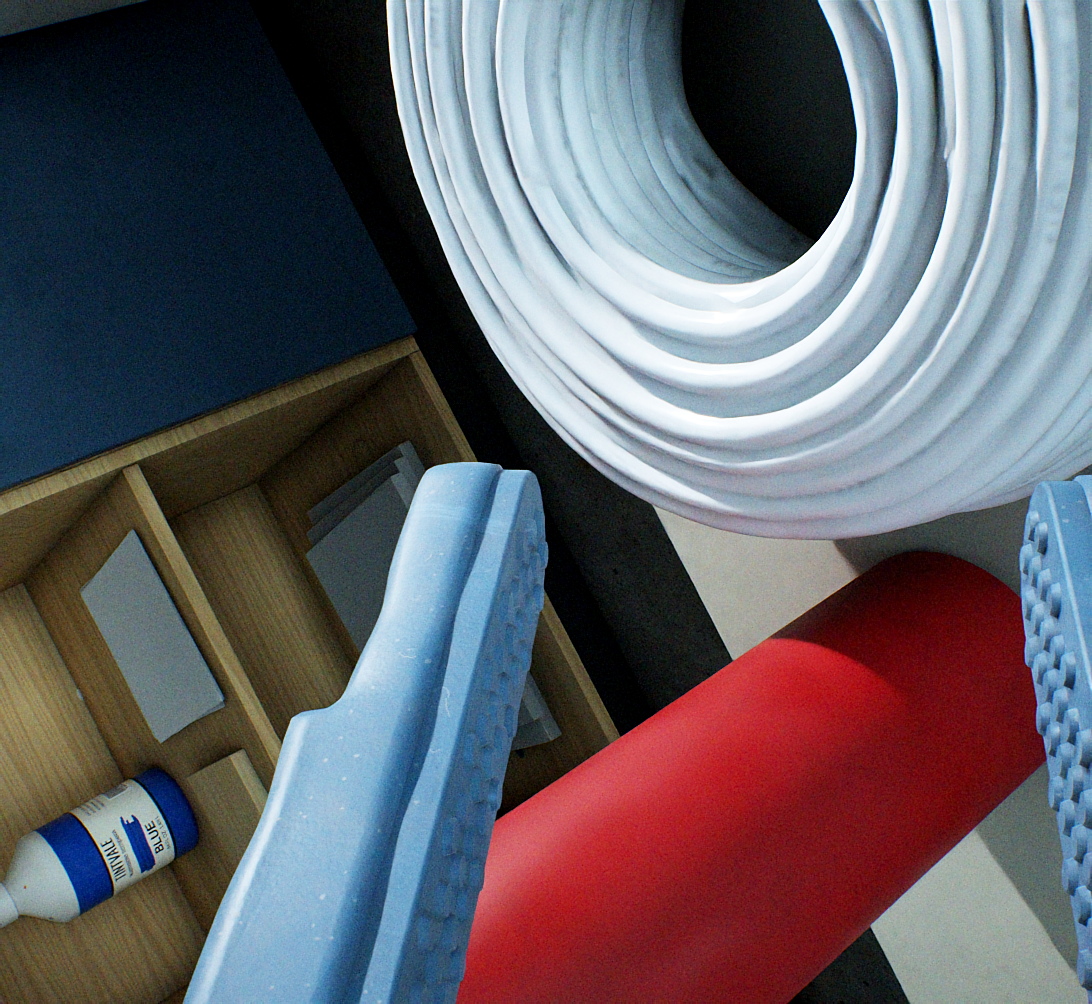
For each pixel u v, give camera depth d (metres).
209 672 1.407
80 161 1.424
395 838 0.099
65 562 1.636
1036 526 0.125
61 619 1.735
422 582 0.121
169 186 1.470
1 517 1.317
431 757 0.105
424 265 1.707
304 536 1.965
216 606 1.930
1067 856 0.111
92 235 1.408
